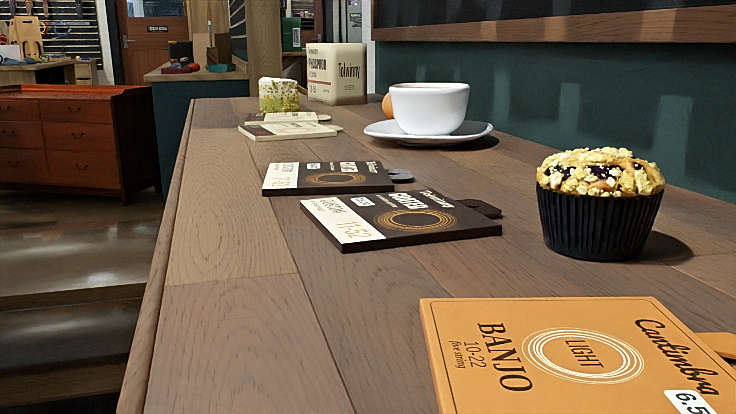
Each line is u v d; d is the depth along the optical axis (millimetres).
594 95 621
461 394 205
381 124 787
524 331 248
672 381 211
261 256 358
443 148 703
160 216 3751
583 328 250
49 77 5472
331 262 347
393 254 359
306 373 232
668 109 522
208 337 261
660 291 304
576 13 605
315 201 450
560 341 240
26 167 4093
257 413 207
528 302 275
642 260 346
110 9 7758
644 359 226
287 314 282
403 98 703
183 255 360
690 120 499
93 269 1632
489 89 853
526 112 758
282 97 1029
